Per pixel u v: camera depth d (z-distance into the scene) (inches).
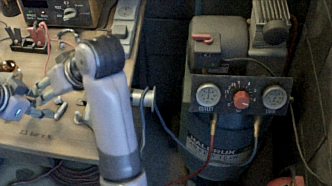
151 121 65.69
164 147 60.98
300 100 43.49
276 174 49.71
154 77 61.20
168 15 51.50
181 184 54.92
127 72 37.83
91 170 53.07
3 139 34.74
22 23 47.40
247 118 38.40
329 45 34.60
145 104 36.79
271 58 35.83
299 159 40.02
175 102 64.16
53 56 41.89
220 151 42.19
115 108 22.52
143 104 36.87
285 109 33.51
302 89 43.18
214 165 44.96
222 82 35.29
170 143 57.89
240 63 36.65
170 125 58.07
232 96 35.28
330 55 34.04
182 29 52.40
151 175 57.56
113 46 23.03
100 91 22.59
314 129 36.38
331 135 30.91
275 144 53.57
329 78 33.71
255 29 35.28
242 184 51.78
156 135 63.21
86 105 35.67
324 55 35.98
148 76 61.75
